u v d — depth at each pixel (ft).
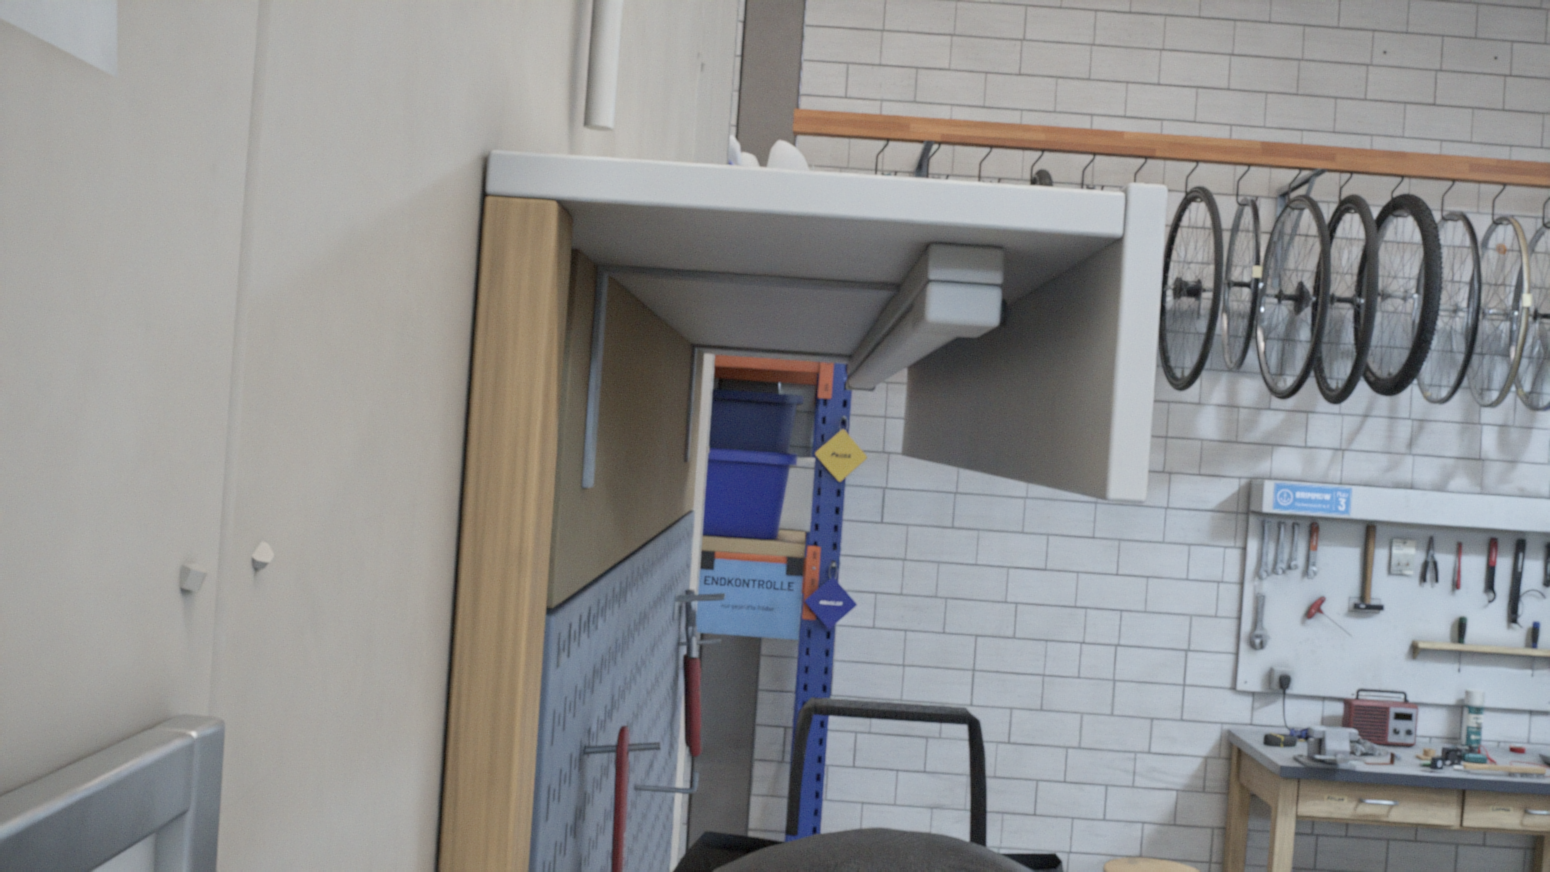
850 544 18.023
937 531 18.001
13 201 0.817
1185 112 17.945
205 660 1.141
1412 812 15.987
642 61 3.629
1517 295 17.474
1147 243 1.954
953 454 3.911
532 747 2.077
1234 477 17.942
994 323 2.123
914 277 2.383
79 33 0.855
